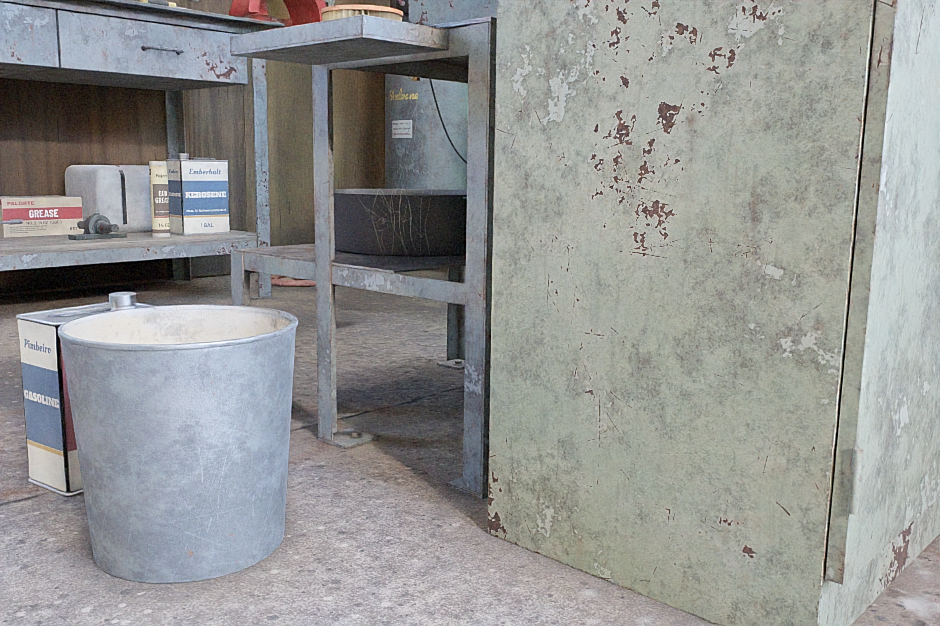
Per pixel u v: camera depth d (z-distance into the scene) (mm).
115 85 2916
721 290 831
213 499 936
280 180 3640
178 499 922
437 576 971
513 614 891
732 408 837
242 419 937
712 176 824
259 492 977
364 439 1432
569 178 937
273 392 970
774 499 818
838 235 750
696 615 891
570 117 927
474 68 1117
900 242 781
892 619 891
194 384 898
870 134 725
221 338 1132
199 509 932
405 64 1472
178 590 931
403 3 3363
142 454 907
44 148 2935
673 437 885
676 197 852
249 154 3516
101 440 917
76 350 907
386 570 983
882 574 938
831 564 790
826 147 748
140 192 2869
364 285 1323
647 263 883
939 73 800
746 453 832
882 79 713
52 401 1175
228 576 964
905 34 719
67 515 1124
